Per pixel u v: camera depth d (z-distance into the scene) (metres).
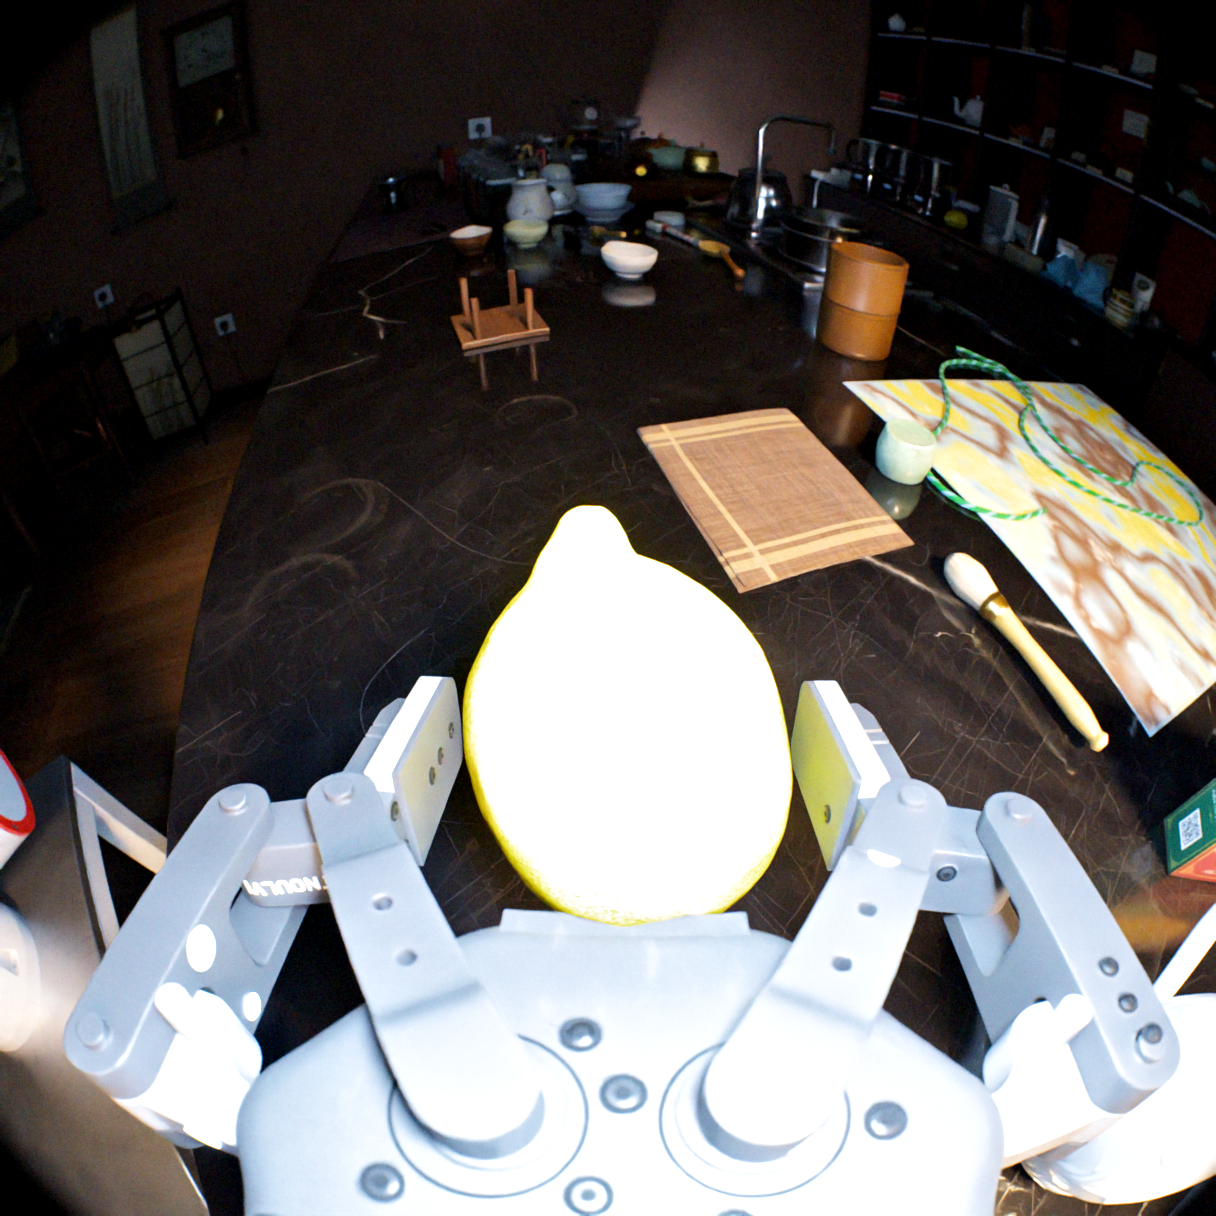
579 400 0.493
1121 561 0.379
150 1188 0.182
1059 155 1.194
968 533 0.391
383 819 0.083
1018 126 1.346
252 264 1.848
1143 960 0.189
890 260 0.533
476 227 0.858
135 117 1.114
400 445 0.452
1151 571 0.374
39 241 1.247
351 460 0.441
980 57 1.388
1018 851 0.073
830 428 0.473
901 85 1.818
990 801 0.084
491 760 0.116
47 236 1.257
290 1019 0.190
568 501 0.402
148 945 0.054
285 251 1.869
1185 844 0.209
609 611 0.116
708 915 0.071
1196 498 0.453
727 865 0.114
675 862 0.109
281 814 0.089
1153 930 0.198
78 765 1.106
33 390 1.393
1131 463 0.489
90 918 0.321
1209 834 0.191
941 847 0.083
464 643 0.323
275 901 0.085
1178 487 0.471
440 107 1.639
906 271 0.501
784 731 0.130
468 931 0.225
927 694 0.302
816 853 0.248
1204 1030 0.091
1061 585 0.358
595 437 0.454
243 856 0.075
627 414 0.477
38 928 0.298
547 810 0.110
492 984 0.060
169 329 1.682
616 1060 0.051
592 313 0.632
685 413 0.480
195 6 0.868
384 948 0.057
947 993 0.200
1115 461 0.486
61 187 1.142
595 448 0.444
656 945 0.066
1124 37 0.722
